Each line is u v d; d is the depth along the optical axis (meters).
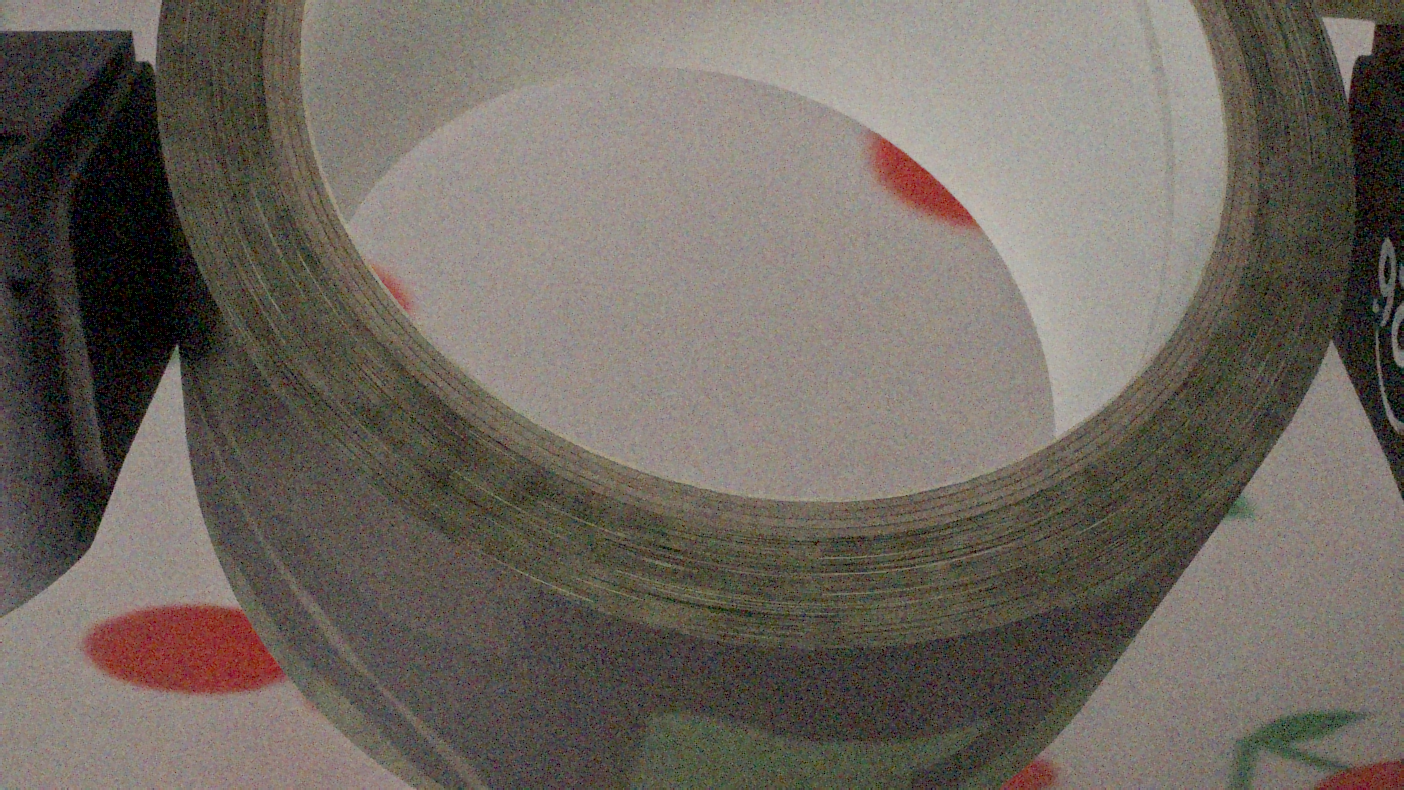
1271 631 0.274
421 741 0.126
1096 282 0.144
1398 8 0.171
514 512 0.107
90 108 0.118
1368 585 0.264
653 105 0.177
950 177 0.158
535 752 0.121
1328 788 0.323
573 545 0.106
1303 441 0.232
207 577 0.243
